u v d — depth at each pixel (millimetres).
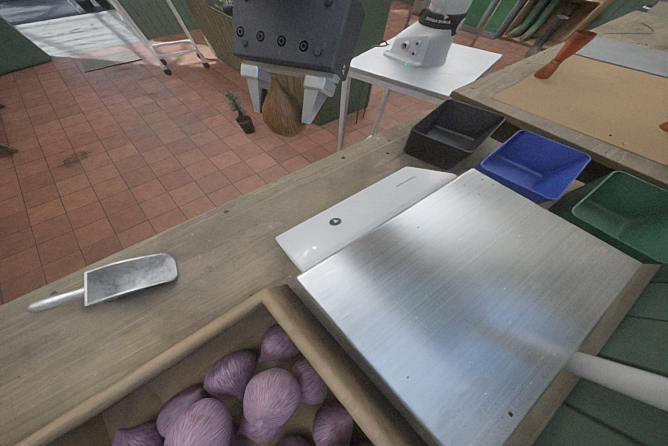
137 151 1537
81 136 1618
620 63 555
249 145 1578
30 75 2083
